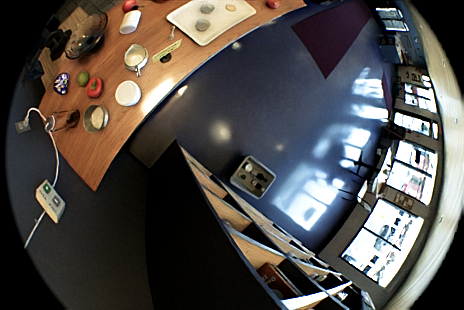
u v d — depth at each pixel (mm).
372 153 3334
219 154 1707
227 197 1120
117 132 534
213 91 1523
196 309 233
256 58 1591
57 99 329
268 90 1740
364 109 2706
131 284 308
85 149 476
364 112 2724
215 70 1473
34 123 211
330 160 2471
